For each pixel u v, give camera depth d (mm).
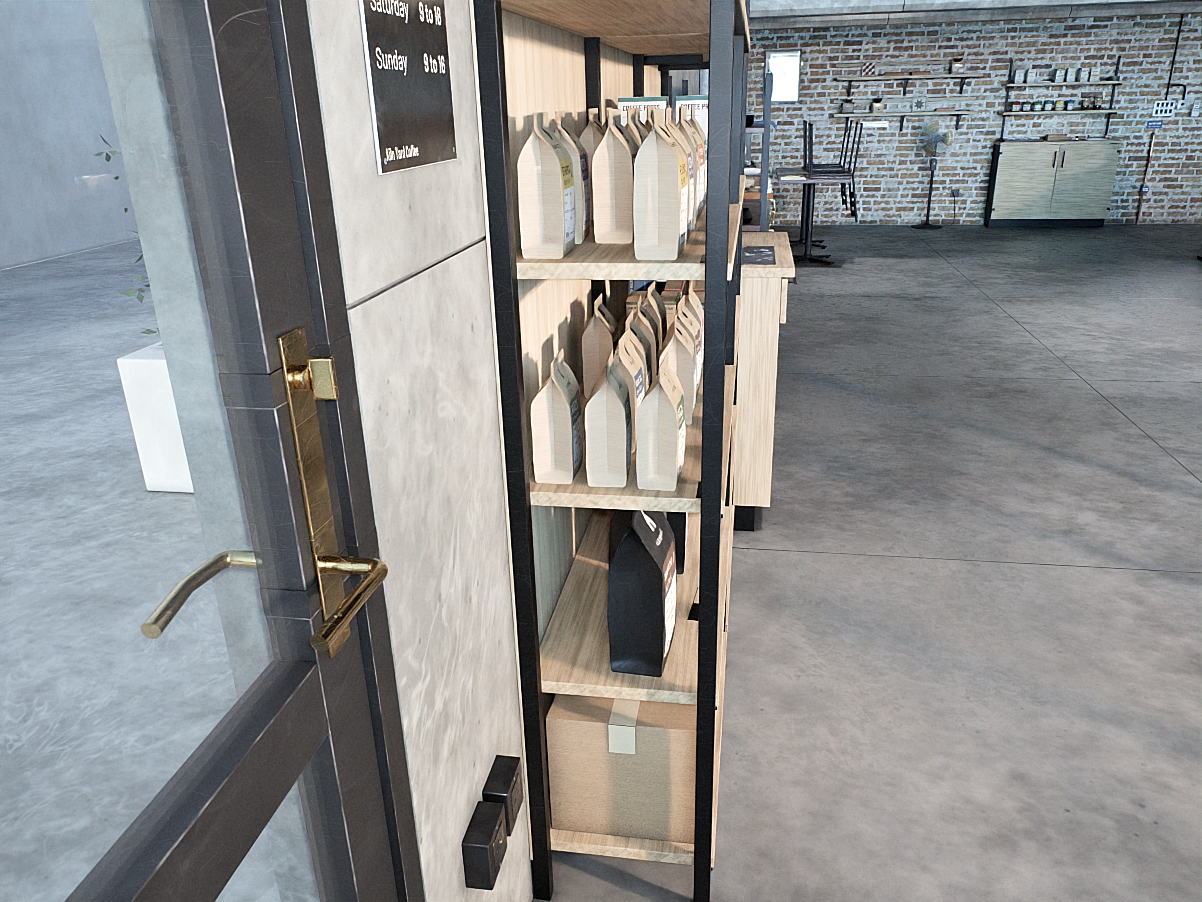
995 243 8853
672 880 1727
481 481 1262
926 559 2891
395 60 897
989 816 1860
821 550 2965
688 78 4701
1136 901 1657
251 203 679
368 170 855
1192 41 9140
